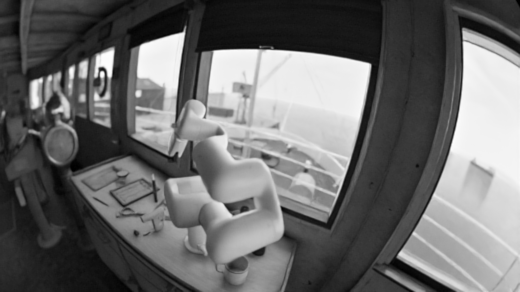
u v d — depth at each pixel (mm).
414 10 329
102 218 606
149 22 889
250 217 350
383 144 529
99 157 1805
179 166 1060
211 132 542
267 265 629
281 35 577
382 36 428
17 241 527
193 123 502
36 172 1675
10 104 1488
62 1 478
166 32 850
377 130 530
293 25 546
